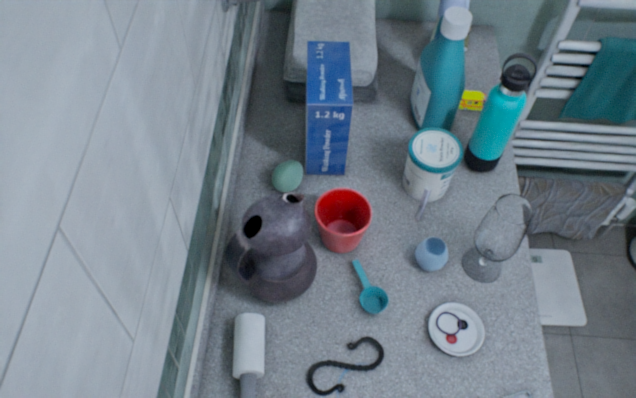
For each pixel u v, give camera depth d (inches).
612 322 80.81
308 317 41.59
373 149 50.38
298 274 39.46
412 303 42.53
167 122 28.93
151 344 28.82
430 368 39.93
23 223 15.68
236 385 38.77
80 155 19.00
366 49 50.88
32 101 15.73
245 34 52.68
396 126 51.94
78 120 18.68
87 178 19.67
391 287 43.16
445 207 47.33
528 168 79.46
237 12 47.64
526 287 43.64
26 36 15.22
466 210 47.25
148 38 25.18
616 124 71.37
